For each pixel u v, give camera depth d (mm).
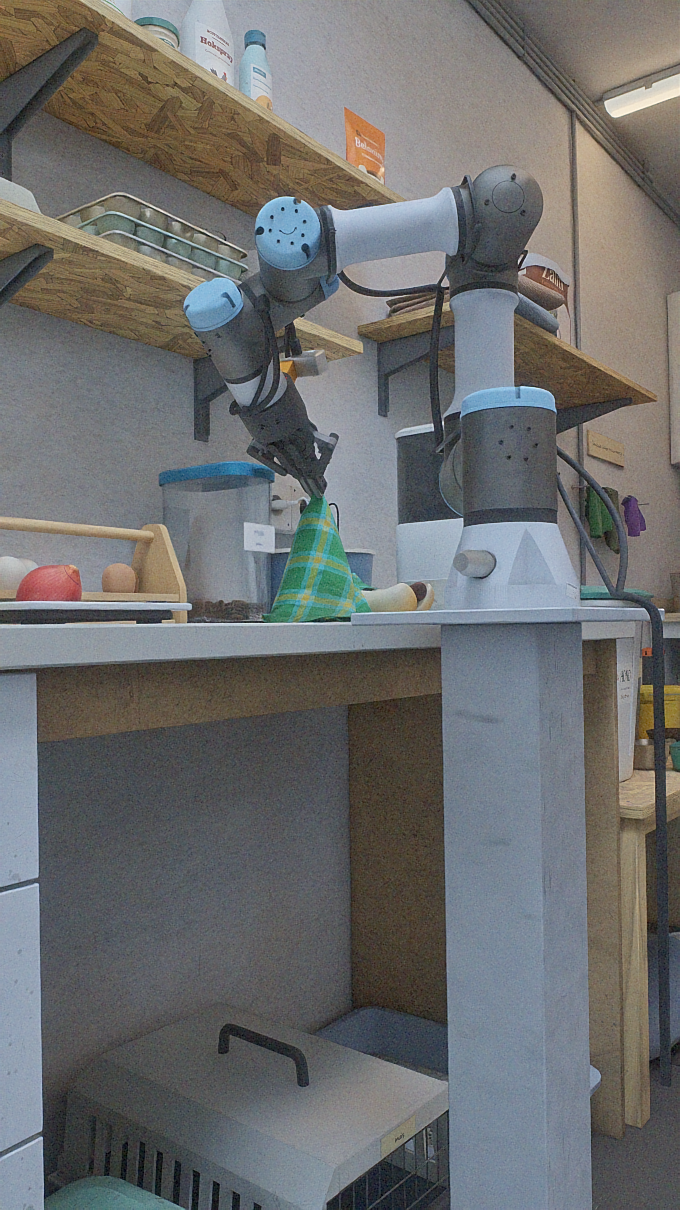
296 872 1763
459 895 854
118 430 1444
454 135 2308
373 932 1854
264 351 991
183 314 1353
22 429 1307
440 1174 1219
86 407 1396
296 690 940
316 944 1806
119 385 1447
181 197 1561
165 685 800
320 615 1106
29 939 643
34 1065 644
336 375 1897
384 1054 1773
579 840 871
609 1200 1382
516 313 1895
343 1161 1001
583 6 2544
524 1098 814
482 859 839
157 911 1486
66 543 1362
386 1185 1275
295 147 1457
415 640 1011
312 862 1802
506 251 911
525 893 813
